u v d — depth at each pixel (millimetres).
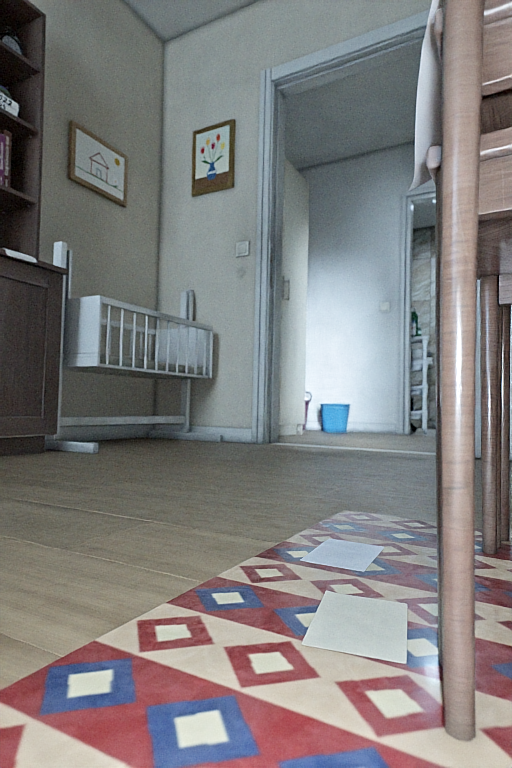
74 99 2596
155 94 3149
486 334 703
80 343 2120
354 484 1323
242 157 2892
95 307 2086
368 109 3878
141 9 2975
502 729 312
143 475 1400
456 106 316
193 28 3106
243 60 2923
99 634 433
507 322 771
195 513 920
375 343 4394
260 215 2791
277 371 2823
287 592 524
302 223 3809
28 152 2141
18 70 2116
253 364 2784
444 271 317
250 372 2791
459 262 311
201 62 3076
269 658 387
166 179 3170
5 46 1989
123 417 2466
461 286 310
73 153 2556
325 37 2670
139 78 3023
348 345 4516
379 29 2509
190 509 955
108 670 366
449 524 307
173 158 3149
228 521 862
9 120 2025
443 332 316
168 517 883
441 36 362
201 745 288
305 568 603
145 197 3061
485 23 350
